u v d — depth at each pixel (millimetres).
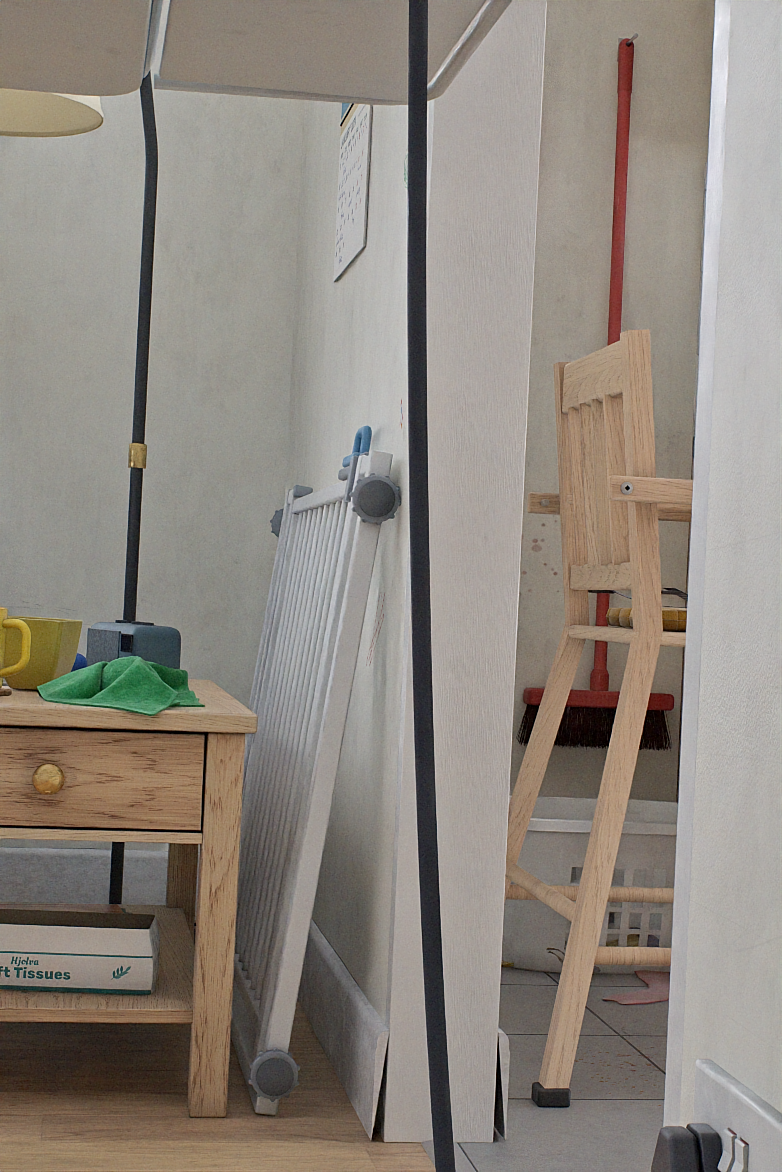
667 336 3508
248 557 3382
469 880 2058
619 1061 2461
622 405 2429
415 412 665
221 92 1000
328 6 847
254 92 1000
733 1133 964
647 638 2337
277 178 3393
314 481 2965
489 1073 2061
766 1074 949
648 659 2332
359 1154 1995
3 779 2069
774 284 993
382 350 2333
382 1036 2042
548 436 3471
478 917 2059
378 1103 2089
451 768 2055
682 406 3512
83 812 2083
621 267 3459
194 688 2582
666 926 3048
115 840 2090
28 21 881
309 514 2746
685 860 1090
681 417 3511
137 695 2111
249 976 2491
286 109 3396
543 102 3471
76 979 2176
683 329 3513
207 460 3371
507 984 2925
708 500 1081
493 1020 2062
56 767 2051
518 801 2705
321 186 3069
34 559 3322
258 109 3388
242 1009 2543
